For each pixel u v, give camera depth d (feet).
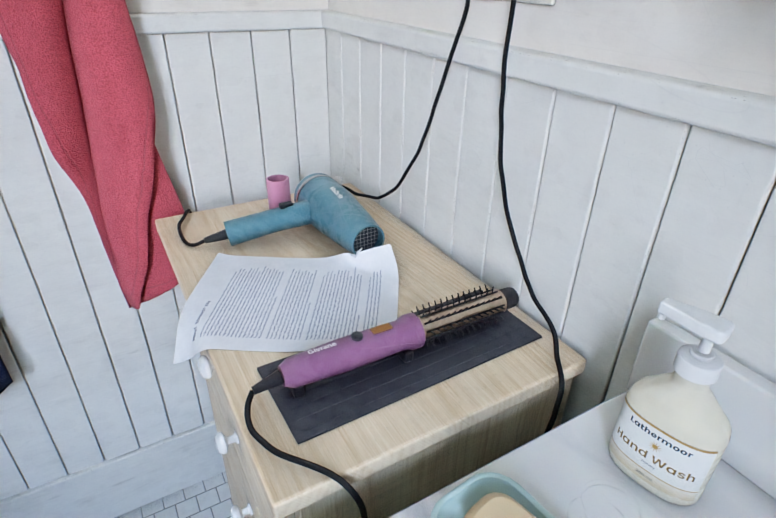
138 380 3.815
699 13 1.409
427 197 2.775
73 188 3.025
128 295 3.335
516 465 1.485
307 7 3.281
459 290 2.337
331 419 1.646
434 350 1.951
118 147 2.841
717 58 1.396
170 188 3.123
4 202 2.913
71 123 2.730
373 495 1.684
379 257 2.425
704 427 1.258
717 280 1.503
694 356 1.248
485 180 2.315
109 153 2.869
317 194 2.656
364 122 3.206
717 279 1.502
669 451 1.319
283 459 1.523
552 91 1.865
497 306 2.034
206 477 4.560
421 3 2.478
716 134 1.408
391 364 1.880
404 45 2.527
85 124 2.833
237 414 1.671
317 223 2.635
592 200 1.836
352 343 1.752
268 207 3.075
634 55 1.601
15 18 2.393
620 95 1.574
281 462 1.514
